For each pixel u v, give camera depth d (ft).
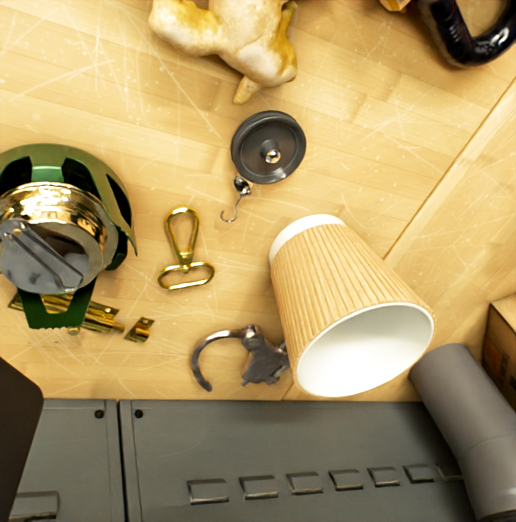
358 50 0.990
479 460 1.606
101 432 1.440
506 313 1.715
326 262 1.093
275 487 1.514
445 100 1.128
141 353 1.439
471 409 1.695
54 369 1.384
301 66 0.981
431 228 1.412
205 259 1.258
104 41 0.854
